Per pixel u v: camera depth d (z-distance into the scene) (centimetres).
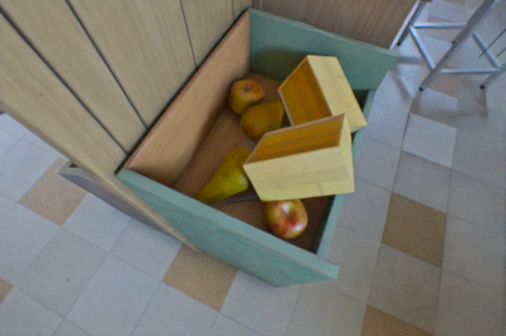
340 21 48.2
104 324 82.9
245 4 49.8
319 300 87.9
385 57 44.7
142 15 27.6
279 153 38.5
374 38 48.2
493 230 100.7
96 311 84.5
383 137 120.0
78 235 95.7
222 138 52.8
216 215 30.3
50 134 23.1
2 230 95.7
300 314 85.8
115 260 92.0
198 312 85.3
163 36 32.0
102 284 88.3
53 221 97.8
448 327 84.9
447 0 174.9
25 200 101.4
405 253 95.8
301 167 35.7
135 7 26.4
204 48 42.1
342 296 88.6
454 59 146.8
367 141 118.7
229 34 45.4
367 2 43.6
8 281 87.8
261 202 46.7
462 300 88.8
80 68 23.4
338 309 86.7
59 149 26.5
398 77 138.6
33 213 99.0
